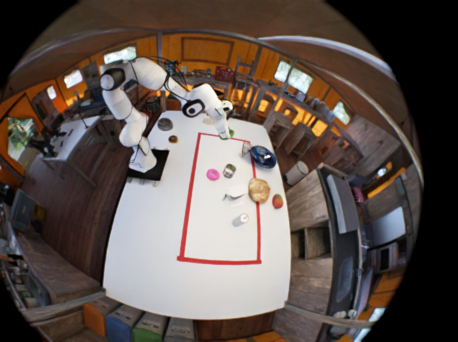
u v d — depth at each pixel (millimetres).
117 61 809
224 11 566
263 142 1220
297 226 1211
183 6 474
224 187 910
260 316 945
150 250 659
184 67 2007
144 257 632
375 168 1188
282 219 825
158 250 665
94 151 1959
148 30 366
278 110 2645
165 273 603
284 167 2178
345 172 2269
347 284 393
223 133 567
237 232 762
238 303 532
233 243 726
